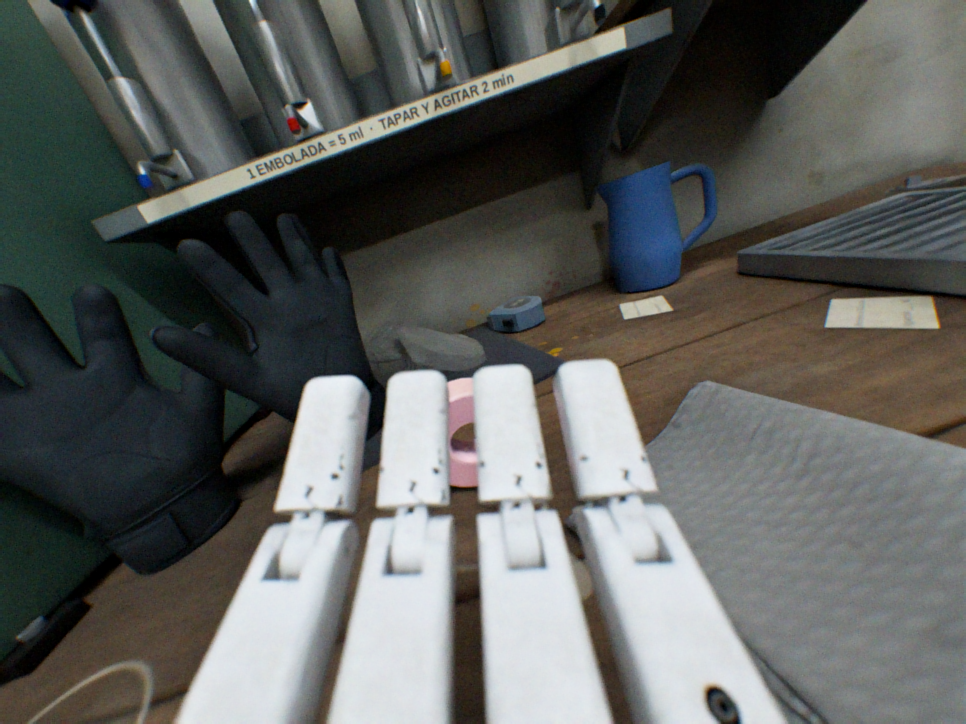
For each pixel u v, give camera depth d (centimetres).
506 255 52.0
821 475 12.6
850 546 10.7
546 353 34.4
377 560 5.1
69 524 23.3
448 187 47.6
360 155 32.4
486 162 47.0
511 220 50.2
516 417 6.5
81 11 25.9
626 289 44.5
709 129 48.7
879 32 46.6
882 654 8.6
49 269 27.6
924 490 10.4
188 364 21.2
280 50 27.8
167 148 29.4
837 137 51.2
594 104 39.6
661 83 37.2
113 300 21.9
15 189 27.1
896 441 12.0
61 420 19.9
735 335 26.7
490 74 29.4
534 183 48.7
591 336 35.8
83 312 20.9
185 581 21.6
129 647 18.2
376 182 45.5
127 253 35.3
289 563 5.4
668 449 17.3
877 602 9.4
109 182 36.1
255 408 46.8
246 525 25.1
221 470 26.7
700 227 39.9
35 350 19.5
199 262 21.8
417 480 5.9
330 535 5.7
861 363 19.5
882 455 11.7
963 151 54.3
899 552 9.9
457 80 33.3
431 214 48.7
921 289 23.3
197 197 30.2
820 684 8.6
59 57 35.1
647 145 48.6
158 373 34.1
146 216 30.3
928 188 38.2
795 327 25.0
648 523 5.5
